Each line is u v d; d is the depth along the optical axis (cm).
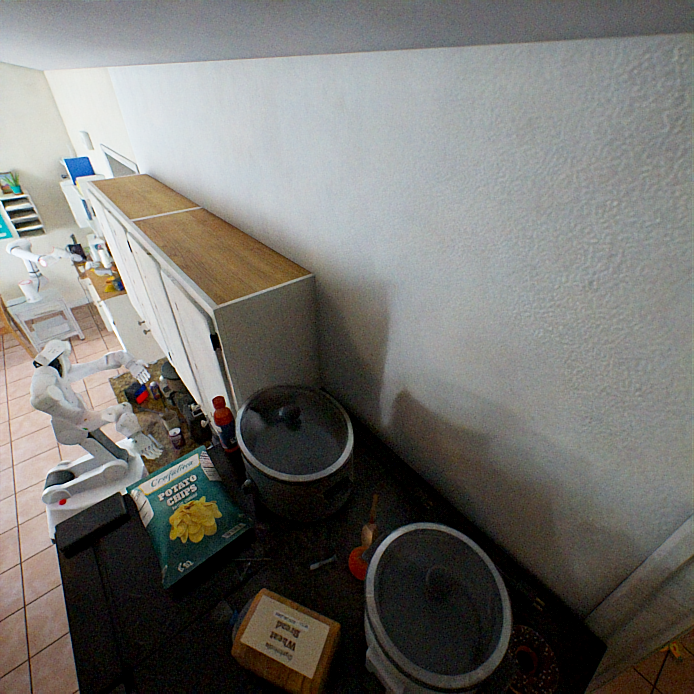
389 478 96.2
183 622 70.8
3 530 259.1
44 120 408.1
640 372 48.5
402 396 93.4
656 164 39.6
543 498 69.7
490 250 58.8
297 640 59.5
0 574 236.5
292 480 74.7
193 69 115.9
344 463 78.4
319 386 129.2
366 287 88.0
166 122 153.2
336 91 71.8
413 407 91.5
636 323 46.7
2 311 379.3
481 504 84.9
